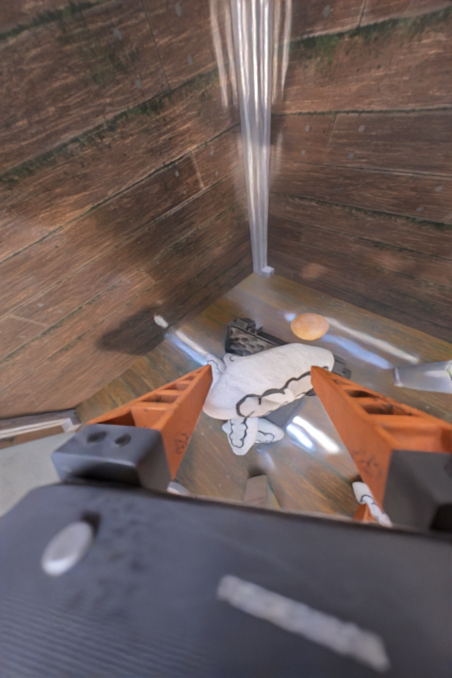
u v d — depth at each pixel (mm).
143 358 538
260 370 101
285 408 348
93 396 511
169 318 489
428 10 140
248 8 173
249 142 277
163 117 204
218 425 416
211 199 316
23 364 308
